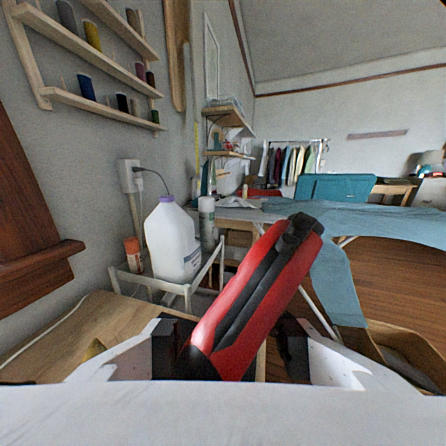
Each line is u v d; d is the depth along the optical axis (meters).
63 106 0.431
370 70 2.823
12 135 0.346
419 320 1.302
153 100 0.699
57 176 0.430
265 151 3.307
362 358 0.059
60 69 0.423
